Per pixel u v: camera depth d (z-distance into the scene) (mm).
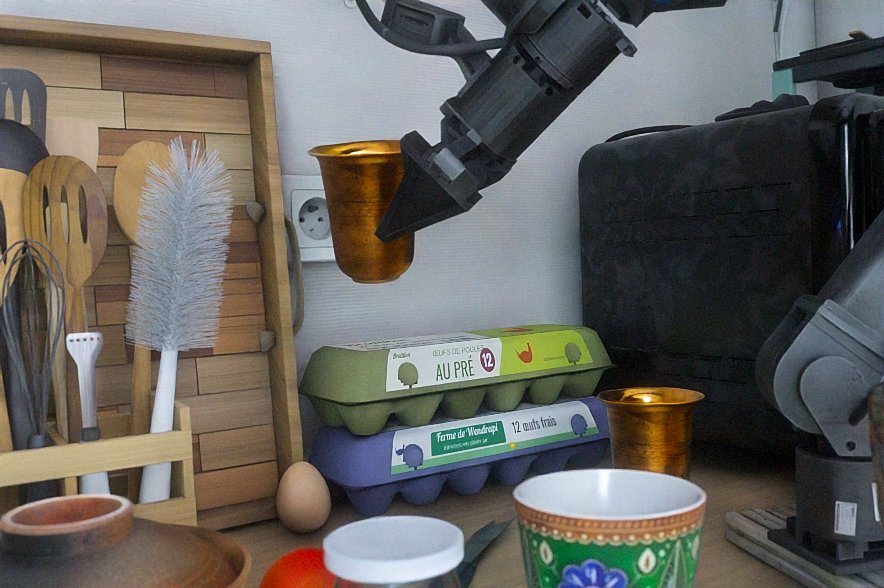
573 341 792
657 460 635
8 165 537
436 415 754
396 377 677
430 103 847
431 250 851
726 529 594
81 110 648
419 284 843
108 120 659
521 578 541
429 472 695
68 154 583
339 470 684
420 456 691
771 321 703
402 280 832
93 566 355
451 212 526
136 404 592
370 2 807
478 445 727
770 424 709
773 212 695
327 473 699
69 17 655
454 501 721
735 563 548
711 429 765
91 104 653
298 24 766
